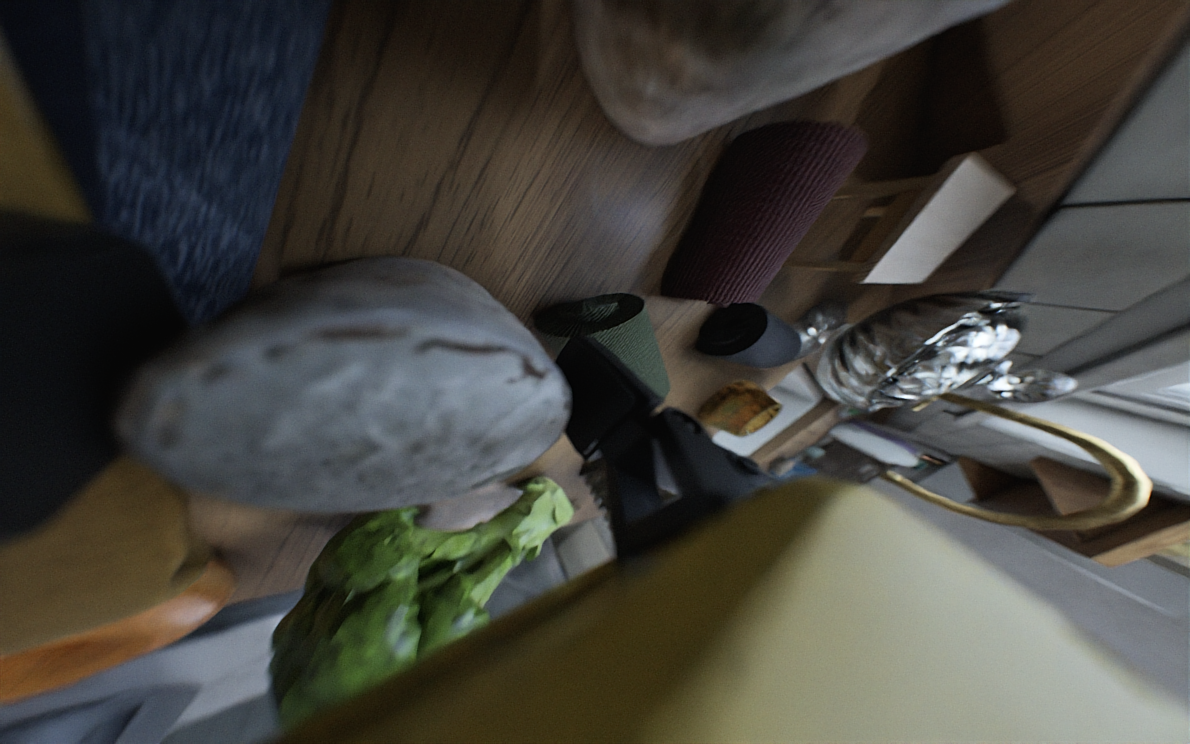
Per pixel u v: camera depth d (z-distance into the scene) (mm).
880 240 136
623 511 52
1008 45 117
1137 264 179
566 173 98
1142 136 128
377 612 108
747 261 124
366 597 113
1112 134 133
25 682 112
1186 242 157
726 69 60
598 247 122
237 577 167
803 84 62
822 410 747
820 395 709
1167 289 194
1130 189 147
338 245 84
